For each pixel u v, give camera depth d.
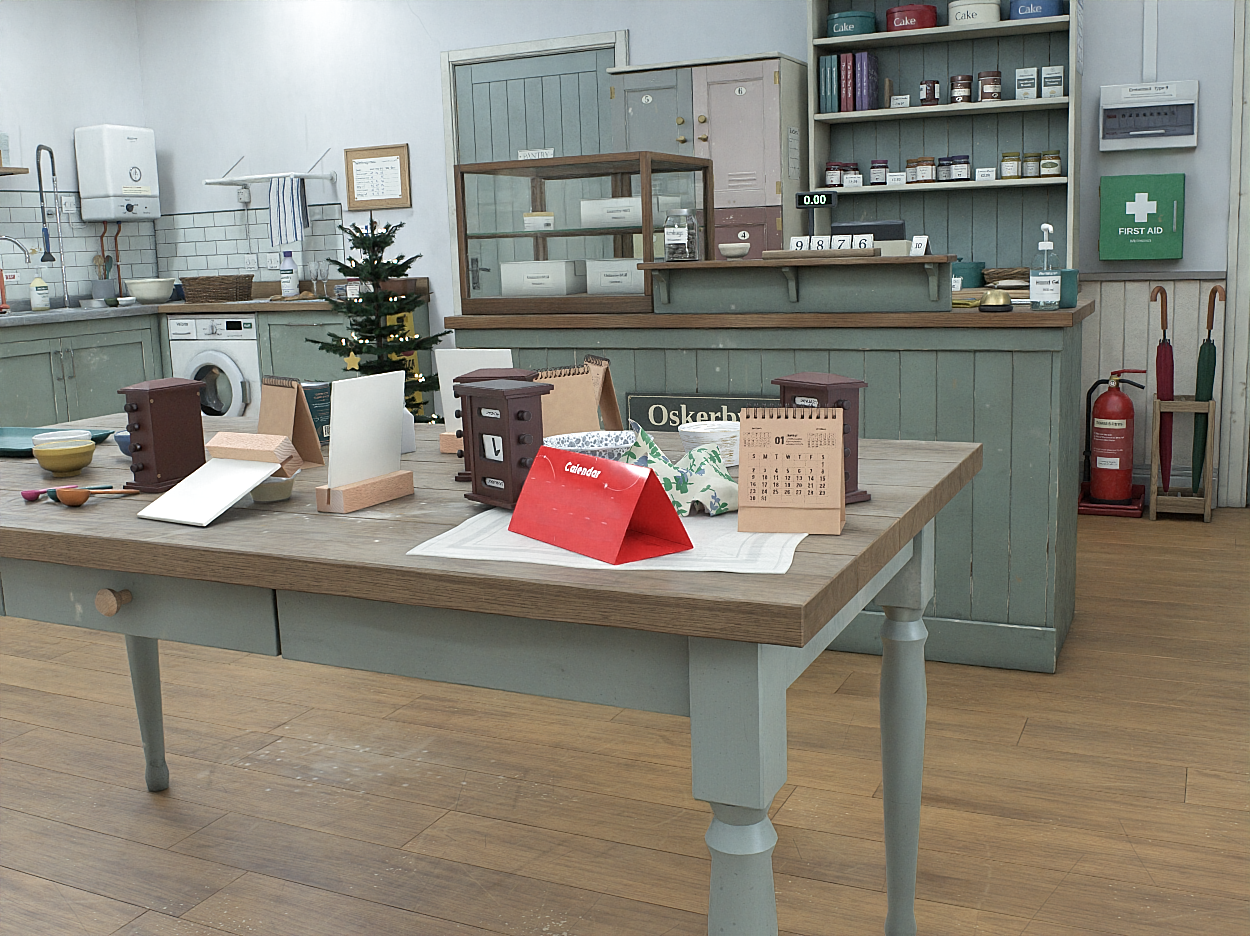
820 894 2.124
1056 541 3.102
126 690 3.259
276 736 2.915
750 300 3.339
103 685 3.303
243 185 6.777
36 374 5.791
